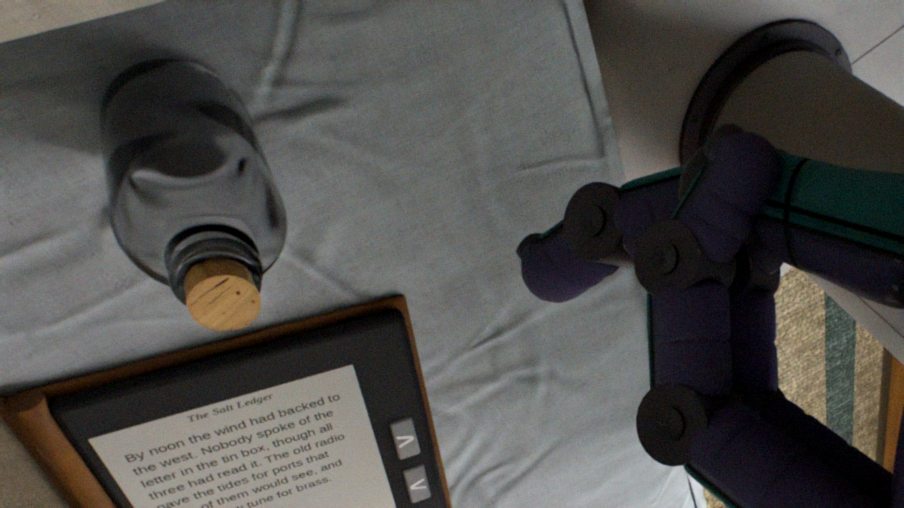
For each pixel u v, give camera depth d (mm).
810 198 103
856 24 719
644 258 110
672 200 115
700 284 108
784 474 101
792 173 106
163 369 289
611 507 498
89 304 266
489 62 280
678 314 107
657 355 110
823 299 1402
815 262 105
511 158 308
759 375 121
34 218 242
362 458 354
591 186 123
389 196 294
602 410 433
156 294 275
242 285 182
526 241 134
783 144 628
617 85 642
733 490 104
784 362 1468
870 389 1686
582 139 324
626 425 452
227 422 308
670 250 107
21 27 156
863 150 583
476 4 265
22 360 267
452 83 278
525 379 389
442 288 331
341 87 261
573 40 301
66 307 263
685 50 651
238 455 321
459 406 379
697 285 107
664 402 109
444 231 314
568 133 318
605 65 626
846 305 612
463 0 263
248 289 183
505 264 339
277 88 252
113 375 282
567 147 321
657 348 110
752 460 102
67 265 255
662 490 517
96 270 260
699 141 706
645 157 701
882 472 113
